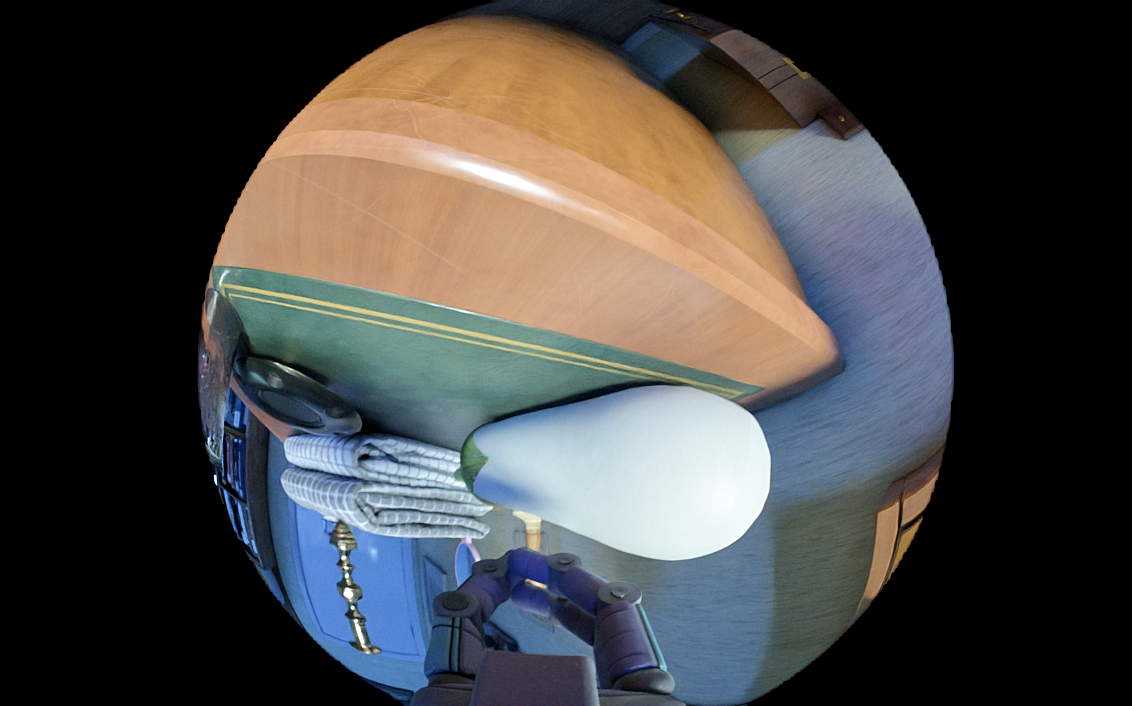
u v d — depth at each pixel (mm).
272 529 1148
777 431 226
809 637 130
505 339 111
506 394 158
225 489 739
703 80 327
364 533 1549
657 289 91
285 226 52
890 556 63
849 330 183
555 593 89
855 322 179
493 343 113
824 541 166
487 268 80
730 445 106
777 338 121
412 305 89
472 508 284
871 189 150
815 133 191
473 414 185
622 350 123
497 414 186
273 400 118
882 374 155
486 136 58
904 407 134
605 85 167
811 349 132
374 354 113
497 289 88
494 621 608
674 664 229
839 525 160
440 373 132
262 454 1242
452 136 53
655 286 90
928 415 110
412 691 1053
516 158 59
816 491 185
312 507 195
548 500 136
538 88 111
